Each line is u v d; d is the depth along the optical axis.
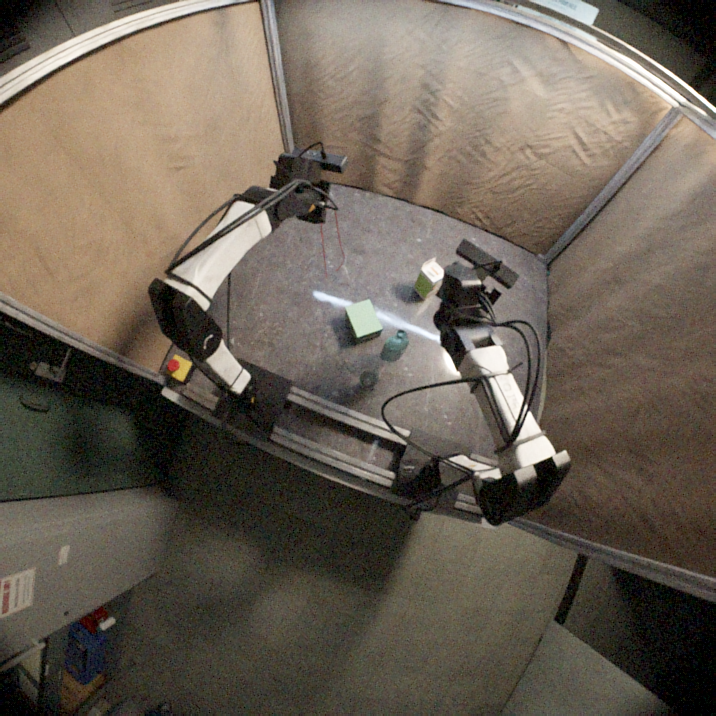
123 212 0.450
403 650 1.061
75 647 0.668
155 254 0.611
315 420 0.754
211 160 0.632
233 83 0.512
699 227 0.248
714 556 0.123
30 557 0.356
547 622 1.058
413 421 0.758
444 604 1.169
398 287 0.897
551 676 0.735
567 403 0.650
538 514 0.583
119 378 0.871
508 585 1.187
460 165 0.792
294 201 0.397
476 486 0.376
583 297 0.684
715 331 0.219
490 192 0.837
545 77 0.374
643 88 0.243
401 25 0.388
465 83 0.502
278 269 0.914
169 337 0.362
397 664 1.022
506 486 0.264
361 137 0.824
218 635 1.049
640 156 0.380
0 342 0.356
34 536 0.389
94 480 0.788
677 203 0.294
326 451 0.689
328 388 0.784
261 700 0.878
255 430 0.695
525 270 0.951
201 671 0.924
